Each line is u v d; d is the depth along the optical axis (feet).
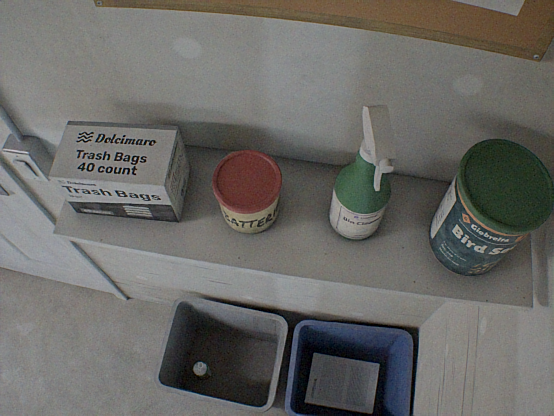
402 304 5.160
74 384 6.389
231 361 6.592
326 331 5.950
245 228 2.682
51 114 2.955
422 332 5.658
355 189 2.351
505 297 2.577
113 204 2.650
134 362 6.566
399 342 5.964
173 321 5.824
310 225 2.778
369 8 1.835
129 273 5.852
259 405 6.321
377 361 6.591
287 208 2.826
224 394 6.383
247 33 2.129
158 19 2.119
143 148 2.502
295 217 2.800
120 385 6.410
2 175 3.809
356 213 2.431
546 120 2.260
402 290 2.605
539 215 2.086
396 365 6.023
